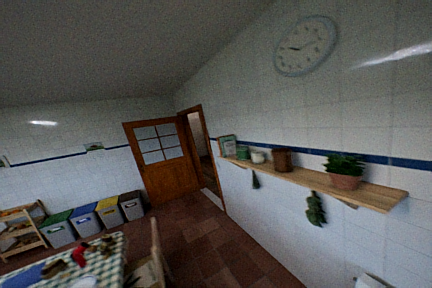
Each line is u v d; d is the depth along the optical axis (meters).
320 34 0.632
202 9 0.754
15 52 0.883
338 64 0.633
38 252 2.045
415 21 0.451
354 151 0.676
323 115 0.740
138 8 0.690
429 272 0.587
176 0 0.676
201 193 3.027
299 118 0.849
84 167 2.451
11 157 2.083
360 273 0.818
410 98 0.501
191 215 2.369
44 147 2.217
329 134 0.743
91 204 2.408
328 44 0.615
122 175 2.704
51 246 2.126
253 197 1.503
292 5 0.712
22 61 0.989
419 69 0.469
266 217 1.415
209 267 1.502
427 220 0.550
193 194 3.034
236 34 1.036
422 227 0.567
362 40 0.554
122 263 1.042
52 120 2.223
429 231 0.554
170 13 0.750
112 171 2.629
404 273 0.655
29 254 2.032
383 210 0.497
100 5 0.645
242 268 1.446
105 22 0.748
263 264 1.455
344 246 0.849
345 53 0.604
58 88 1.606
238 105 1.272
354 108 0.631
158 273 0.972
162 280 0.994
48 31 0.753
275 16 0.794
